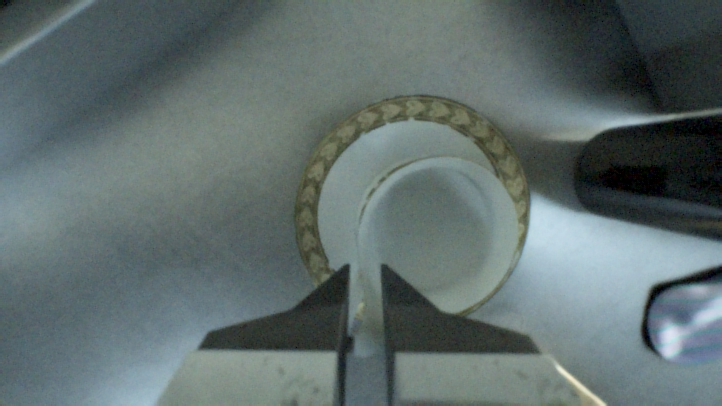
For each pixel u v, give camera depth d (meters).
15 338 0.196
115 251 0.192
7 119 0.149
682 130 0.145
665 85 0.195
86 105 0.175
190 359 0.069
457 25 0.188
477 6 0.187
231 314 0.204
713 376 0.241
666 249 0.222
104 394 0.206
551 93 0.198
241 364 0.068
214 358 0.069
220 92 0.183
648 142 0.156
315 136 0.191
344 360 0.093
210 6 0.163
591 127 0.204
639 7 0.182
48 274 0.191
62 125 0.178
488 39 0.190
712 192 0.126
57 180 0.184
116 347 0.201
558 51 0.195
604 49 0.197
